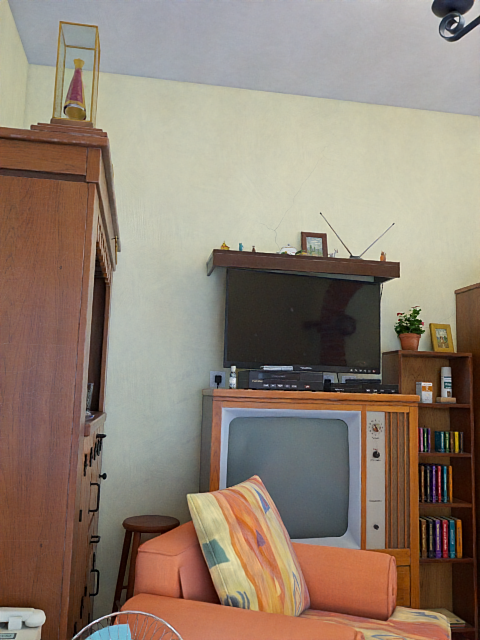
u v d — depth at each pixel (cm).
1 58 268.2
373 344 320.8
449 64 315.0
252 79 336.0
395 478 282.7
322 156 349.9
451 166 363.8
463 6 177.1
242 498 203.3
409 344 328.0
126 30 293.8
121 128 331.1
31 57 320.3
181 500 311.9
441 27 180.2
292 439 279.3
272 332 303.6
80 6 276.4
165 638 158.6
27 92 324.5
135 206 327.0
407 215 354.7
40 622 156.3
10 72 286.4
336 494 280.2
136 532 275.0
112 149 328.7
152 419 314.4
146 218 327.2
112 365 314.3
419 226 355.1
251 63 319.7
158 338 320.2
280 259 305.1
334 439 283.9
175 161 334.1
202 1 270.3
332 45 301.1
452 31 177.2
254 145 343.4
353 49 304.1
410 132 361.9
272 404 275.7
